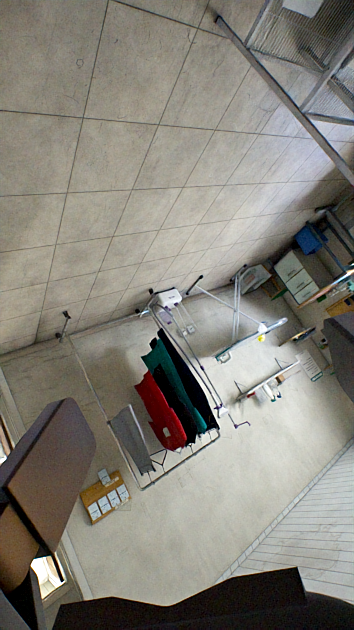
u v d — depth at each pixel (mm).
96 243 2199
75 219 1890
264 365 4246
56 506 83
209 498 3124
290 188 2971
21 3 964
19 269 2028
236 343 3564
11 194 1523
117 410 3156
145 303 3664
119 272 2720
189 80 1473
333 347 88
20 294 2270
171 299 3551
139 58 1276
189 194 2249
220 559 2906
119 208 2003
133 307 3584
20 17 990
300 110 1145
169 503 2951
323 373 4649
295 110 1156
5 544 68
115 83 1314
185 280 3669
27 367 2996
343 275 3796
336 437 4175
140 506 2839
